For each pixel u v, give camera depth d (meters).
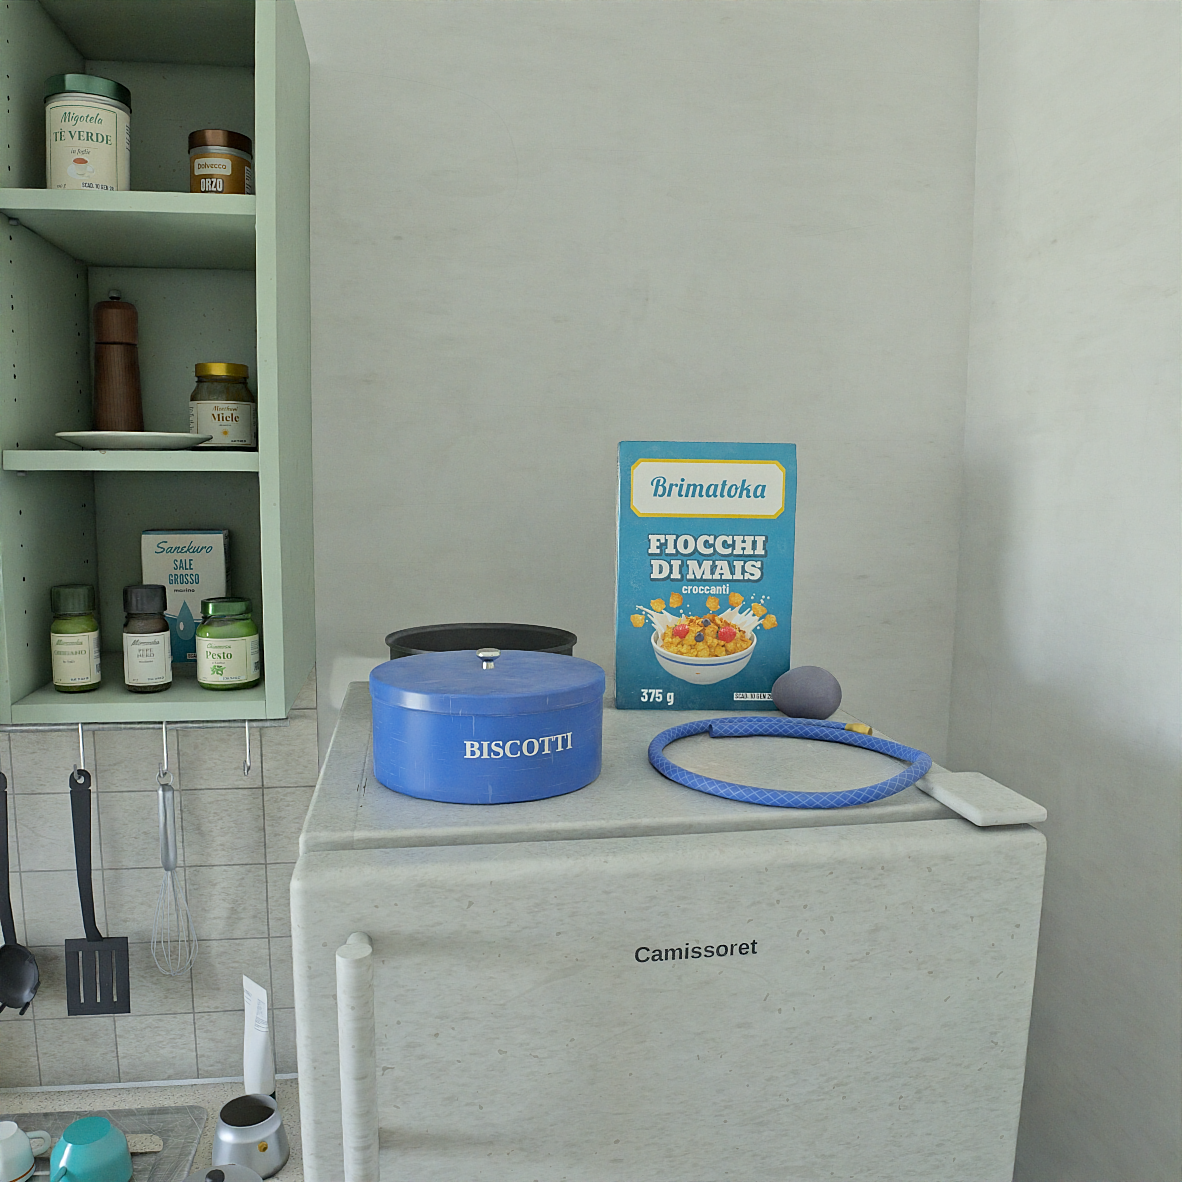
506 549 1.269
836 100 1.268
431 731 0.772
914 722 1.396
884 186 1.293
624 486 1.063
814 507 1.332
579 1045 0.690
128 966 1.197
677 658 1.087
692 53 1.230
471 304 1.224
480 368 1.236
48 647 1.007
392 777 0.800
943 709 1.402
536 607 1.285
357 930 0.653
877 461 1.339
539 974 0.678
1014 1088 0.758
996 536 1.282
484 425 1.245
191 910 1.250
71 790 1.147
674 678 1.090
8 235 0.898
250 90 1.132
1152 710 1.001
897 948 0.723
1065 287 1.131
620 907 0.682
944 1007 0.737
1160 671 0.989
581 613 1.296
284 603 0.954
